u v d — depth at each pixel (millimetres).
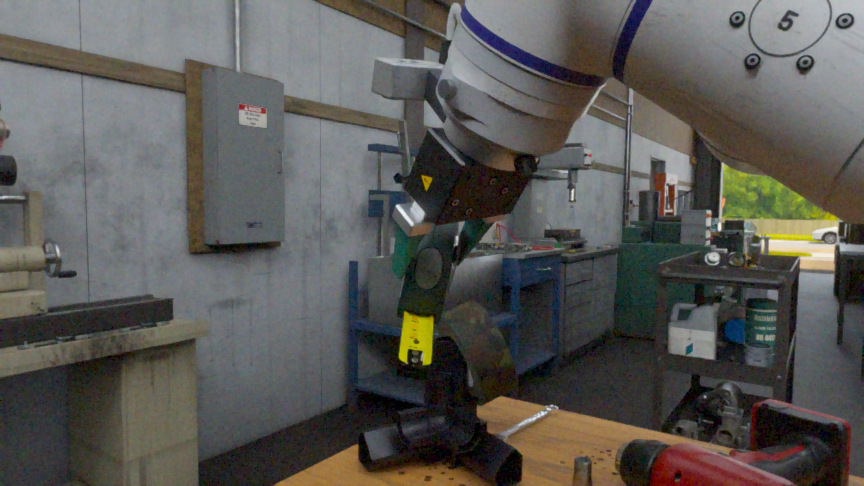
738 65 239
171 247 2429
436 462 715
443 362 736
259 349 2838
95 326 1773
